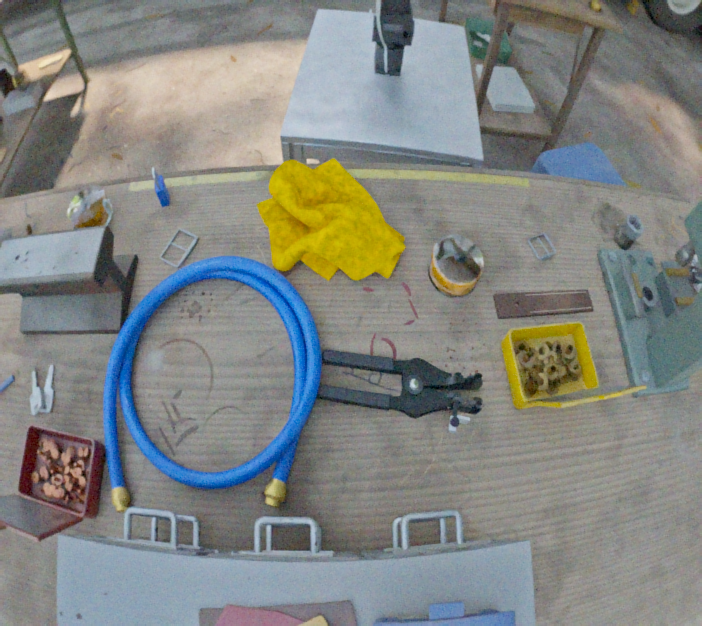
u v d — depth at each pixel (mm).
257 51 2000
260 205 551
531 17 1173
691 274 564
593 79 2155
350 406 460
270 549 372
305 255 518
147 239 529
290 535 402
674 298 493
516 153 1792
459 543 329
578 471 442
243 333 485
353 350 486
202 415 444
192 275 479
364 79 794
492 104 1587
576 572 395
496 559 279
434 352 491
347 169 592
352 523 411
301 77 788
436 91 794
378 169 595
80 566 250
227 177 576
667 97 2230
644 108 2113
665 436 461
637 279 495
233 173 579
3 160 1373
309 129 725
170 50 2009
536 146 1827
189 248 519
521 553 281
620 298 518
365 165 598
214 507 406
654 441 458
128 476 408
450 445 449
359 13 910
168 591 254
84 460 399
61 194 556
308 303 505
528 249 559
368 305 509
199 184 569
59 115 1793
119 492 382
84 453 397
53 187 1588
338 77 793
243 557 283
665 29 2767
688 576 386
